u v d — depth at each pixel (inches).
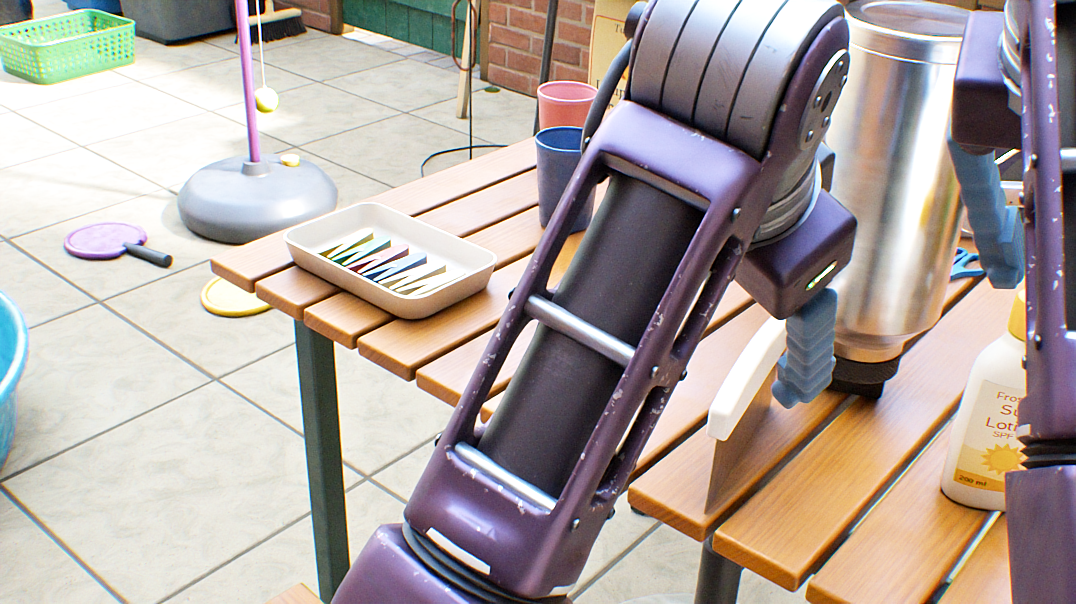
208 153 125.10
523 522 14.64
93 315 91.56
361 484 73.77
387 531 15.60
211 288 95.53
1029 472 13.28
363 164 124.36
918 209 29.15
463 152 129.24
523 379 15.34
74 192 113.66
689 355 15.98
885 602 26.29
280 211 104.26
